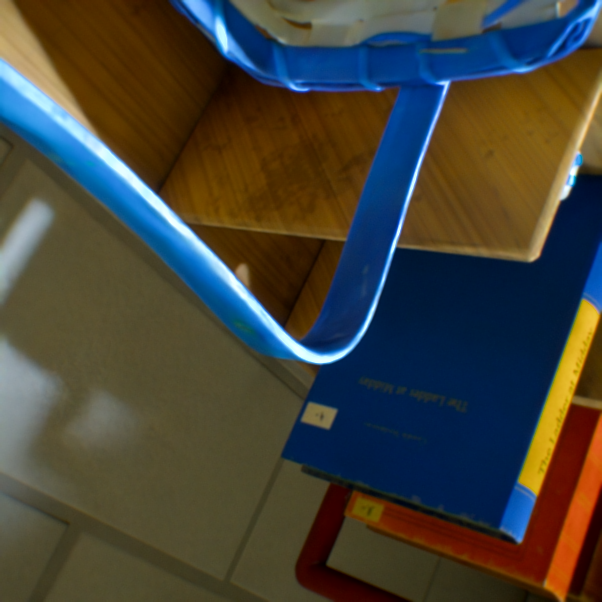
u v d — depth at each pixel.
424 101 0.290
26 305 0.669
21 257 0.660
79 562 0.745
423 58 0.292
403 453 0.477
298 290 0.661
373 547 1.121
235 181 0.503
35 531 0.704
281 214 0.468
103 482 0.754
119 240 0.730
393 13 0.312
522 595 1.541
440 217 0.410
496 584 1.445
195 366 0.821
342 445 0.500
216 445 0.860
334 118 0.487
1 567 0.684
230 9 0.320
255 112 0.528
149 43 0.518
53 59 0.469
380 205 0.279
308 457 0.508
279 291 0.644
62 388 0.706
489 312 0.495
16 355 0.668
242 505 0.904
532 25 0.269
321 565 0.715
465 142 0.426
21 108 0.179
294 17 0.332
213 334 0.834
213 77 0.562
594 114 0.460
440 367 0.493
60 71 0.473
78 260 0.701
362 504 0.586
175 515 0.829
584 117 0.399
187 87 0.546
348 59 0.312
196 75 0.550
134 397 0.767
